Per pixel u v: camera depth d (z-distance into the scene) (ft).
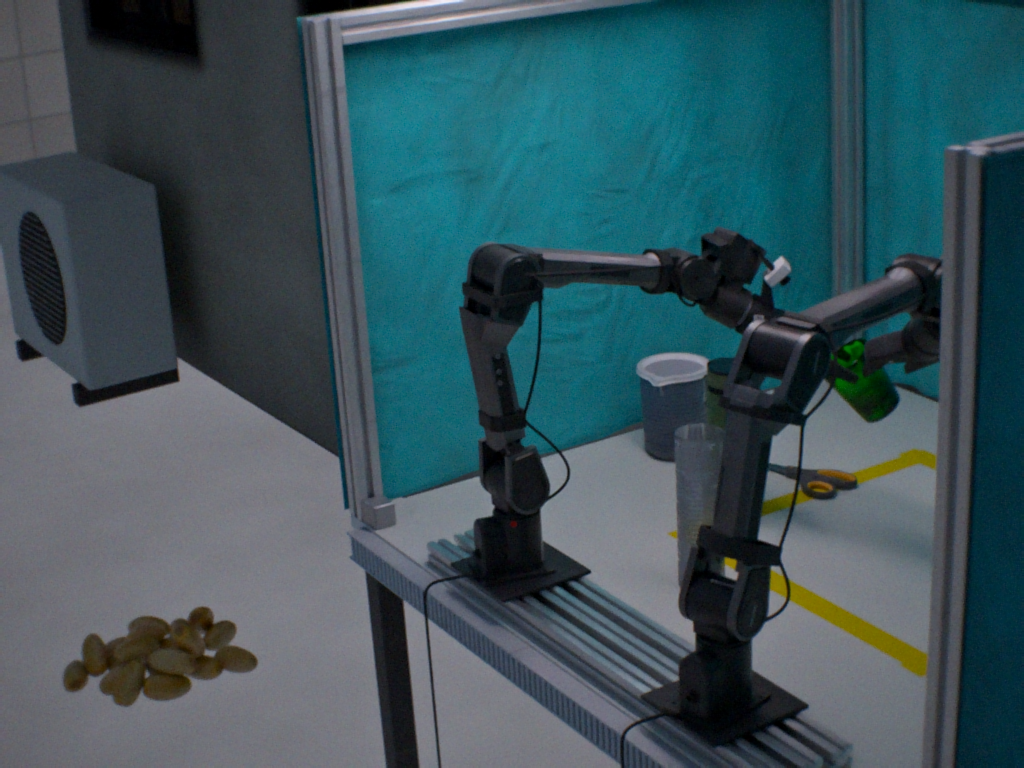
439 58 8.003
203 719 12.370
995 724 4.891
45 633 13.787
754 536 6.038
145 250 18.582
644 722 6.393
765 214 9.295
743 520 5.986
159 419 18.386
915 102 8.969
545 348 8.773
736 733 6.053
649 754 6.199
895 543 7.686
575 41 8.343
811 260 9.618
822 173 9.466
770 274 7.459
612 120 8.623
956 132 8.741
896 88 9.029
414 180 8.102
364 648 13.266
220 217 18.130
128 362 18.838
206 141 17.956
